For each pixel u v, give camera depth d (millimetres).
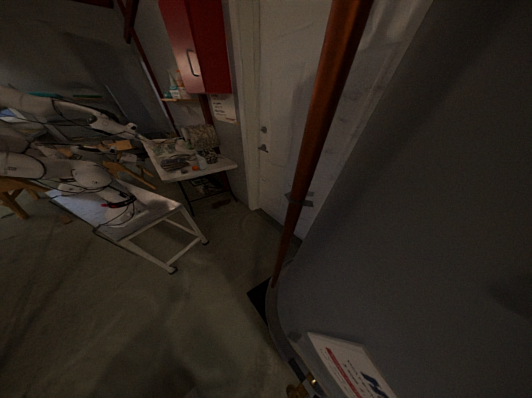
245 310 986
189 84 1040
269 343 854
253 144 1187
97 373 763
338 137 690
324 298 181
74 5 2092
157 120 3435
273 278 523
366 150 118
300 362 551
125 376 754
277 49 712
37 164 525
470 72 55
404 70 96
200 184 2385
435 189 65
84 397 702
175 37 866
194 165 1449
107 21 2301
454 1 65
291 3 577
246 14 679
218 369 773
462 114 56
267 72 818
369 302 108
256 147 1211
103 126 809
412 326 81
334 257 153
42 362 795
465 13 60
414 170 73
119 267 1238
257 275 1180
